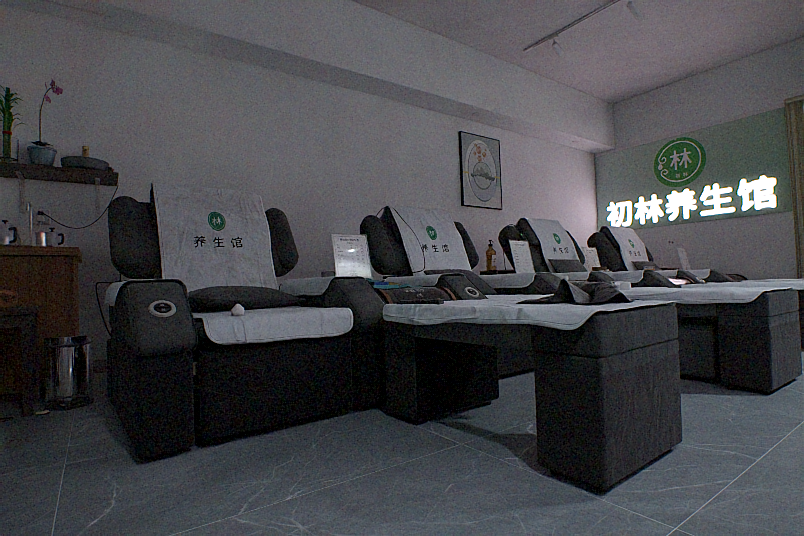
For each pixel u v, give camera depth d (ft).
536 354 3.545
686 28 13.044
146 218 6.442
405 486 3.418
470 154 14.860
